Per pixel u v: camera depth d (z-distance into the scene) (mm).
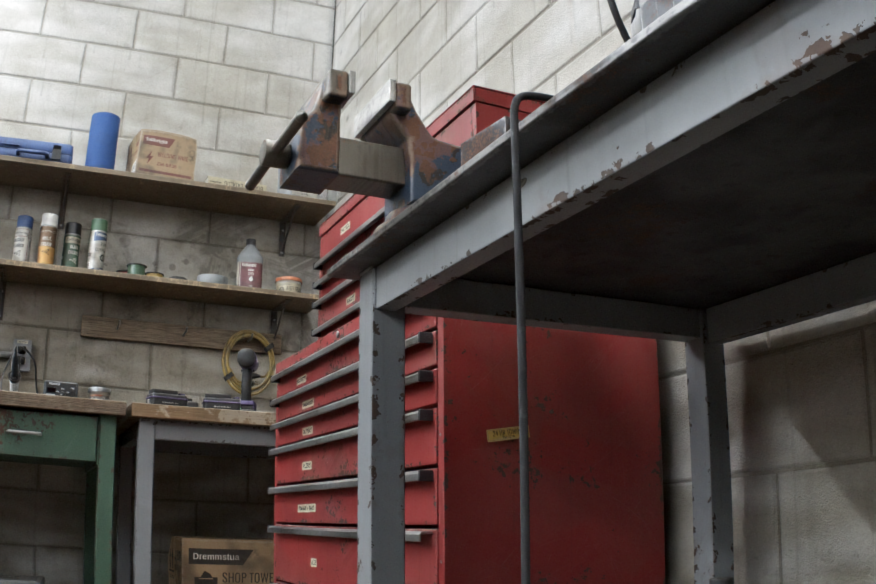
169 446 3169
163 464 3239
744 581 1420
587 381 1579
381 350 1190
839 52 525
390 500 1145
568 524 1494
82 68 3449
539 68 2260
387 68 3300
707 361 1438
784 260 1190
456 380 1466
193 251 3487
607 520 1530
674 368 1668
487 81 2525
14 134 3263
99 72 3476
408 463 1540
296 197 3440
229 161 3641
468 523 1415
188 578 2717
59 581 2962
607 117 751
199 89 3655
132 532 3126
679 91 664
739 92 602
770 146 818
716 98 624
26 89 3322
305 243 3708
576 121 776
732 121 632
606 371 1603
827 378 1320
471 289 1279
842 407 1284
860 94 704
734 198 958
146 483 2557
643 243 1119
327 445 1942
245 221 3613
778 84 573
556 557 1469
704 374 1433
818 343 1347
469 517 1418
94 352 3222
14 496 2965
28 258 3092
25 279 3103
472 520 1419
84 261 3283
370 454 1151
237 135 3684
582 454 1539
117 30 3549
